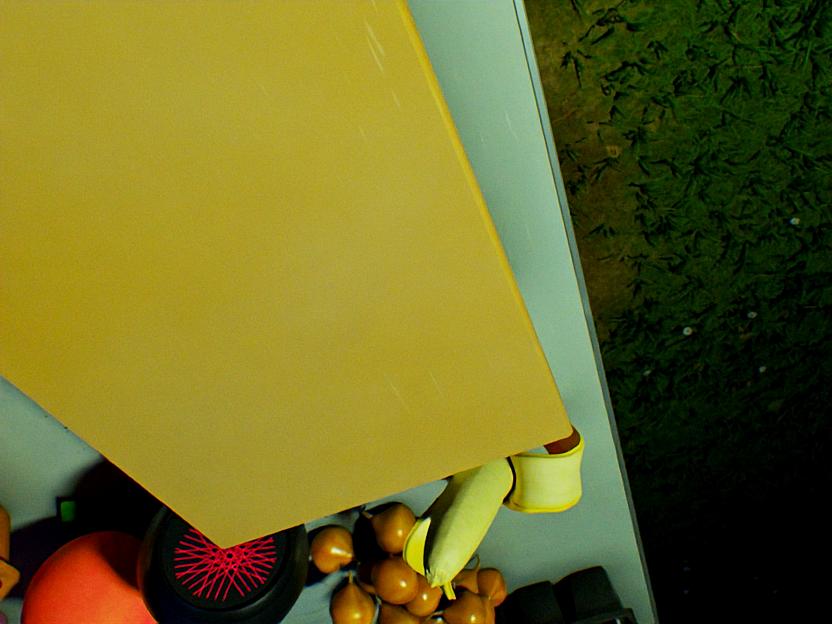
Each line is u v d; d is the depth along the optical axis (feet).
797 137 3.973
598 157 3.909
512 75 1.098
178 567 1.265
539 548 2.145
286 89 0.681
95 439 0.996
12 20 0.610
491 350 0.966
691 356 5.168
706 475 6.319
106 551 1.550
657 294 4.691
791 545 7.477
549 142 1.184
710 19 3.446
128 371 0.913
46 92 0.656
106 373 0.911
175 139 0.703
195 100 0.678
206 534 1.194
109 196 0.737
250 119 0.698
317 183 0.756
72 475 1.643
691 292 4.716
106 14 0.616
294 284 0.847
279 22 0.638
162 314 0.854
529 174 1.226
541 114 1.147
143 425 0.987
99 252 0.783
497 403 1.046
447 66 1.076
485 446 1.116
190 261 0.806
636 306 4.745
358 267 0.840
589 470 1.884
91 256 0.785
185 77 0.662
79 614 1.462
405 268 0.850
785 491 6.680
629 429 5.700
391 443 1.082
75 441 1.563
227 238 0.790
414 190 0.776
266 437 1.037
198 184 0.740
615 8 3.354
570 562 2.231
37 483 1.648
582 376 1.615
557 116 3.707
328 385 0.976
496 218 1.282
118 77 0.654
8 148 0.689
